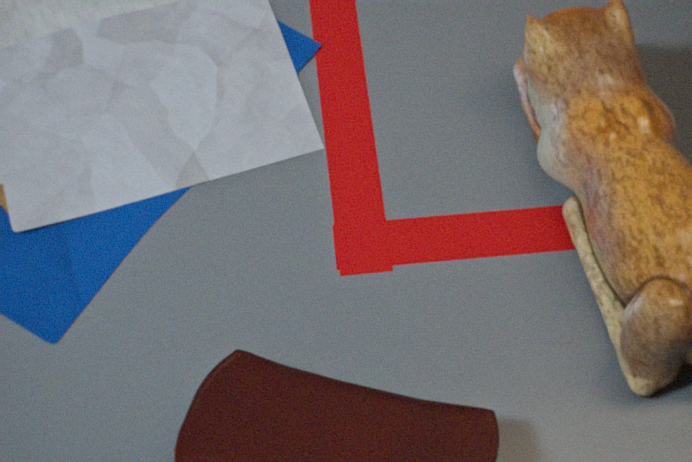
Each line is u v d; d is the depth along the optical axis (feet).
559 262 2.508
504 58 2.771
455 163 2.630
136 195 2.589
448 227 2.550
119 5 2.815
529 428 2.329
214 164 2.628
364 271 2.499
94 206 2.574
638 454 2.300
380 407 2.243
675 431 2.322
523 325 2.437
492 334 2.428
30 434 2.326
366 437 2.195
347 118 2.688
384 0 2.858
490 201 2.582
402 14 2.836
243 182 2.609
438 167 2.625
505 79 2.741
